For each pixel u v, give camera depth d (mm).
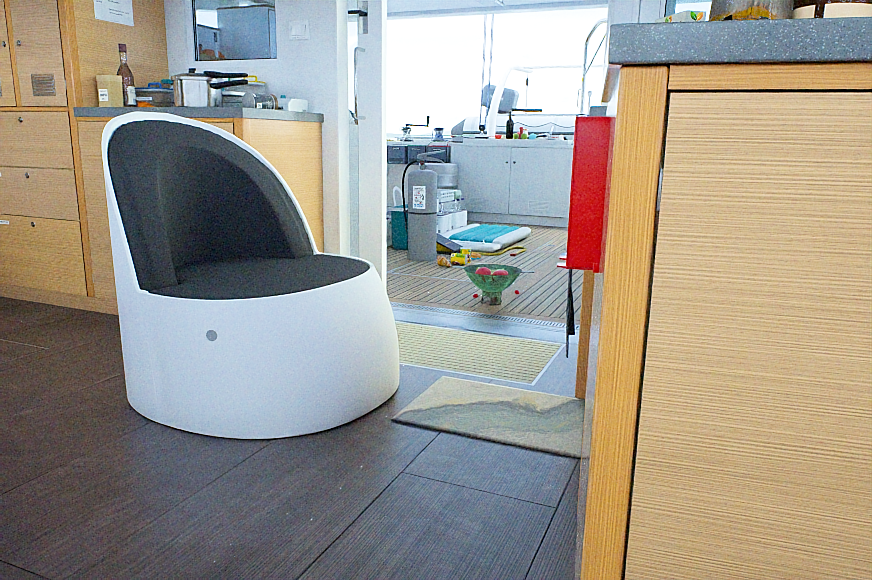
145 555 1318
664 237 637
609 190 712
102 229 2938
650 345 662
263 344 1785
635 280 654
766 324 627
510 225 6580
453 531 1419
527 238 5722
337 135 3006
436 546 1366
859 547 646
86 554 1317
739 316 633
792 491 653
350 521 1449
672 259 639
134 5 3081
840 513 645
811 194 593
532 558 1333
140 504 1499
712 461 669
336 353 1890
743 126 597
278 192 2452
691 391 661
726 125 601
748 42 572
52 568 1273
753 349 635
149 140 2128
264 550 1341
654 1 2396
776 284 617
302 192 2945
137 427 1891
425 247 4537
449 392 2182
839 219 591
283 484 1597
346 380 1912
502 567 1303
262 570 1279
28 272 3191
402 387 2235
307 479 1623
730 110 598
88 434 1841
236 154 2391
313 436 1856
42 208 3062
